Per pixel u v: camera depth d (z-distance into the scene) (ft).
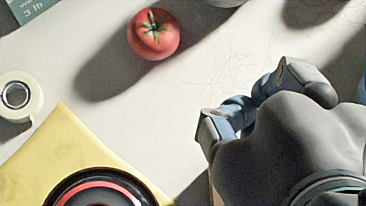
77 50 2.912
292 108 1.414
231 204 1.455
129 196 2.573
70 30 2.923
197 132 1.684
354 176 1.324
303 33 2.953
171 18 2.803
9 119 2.815
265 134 1.417
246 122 1.812
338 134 1.417
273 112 1.426
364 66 2.942
